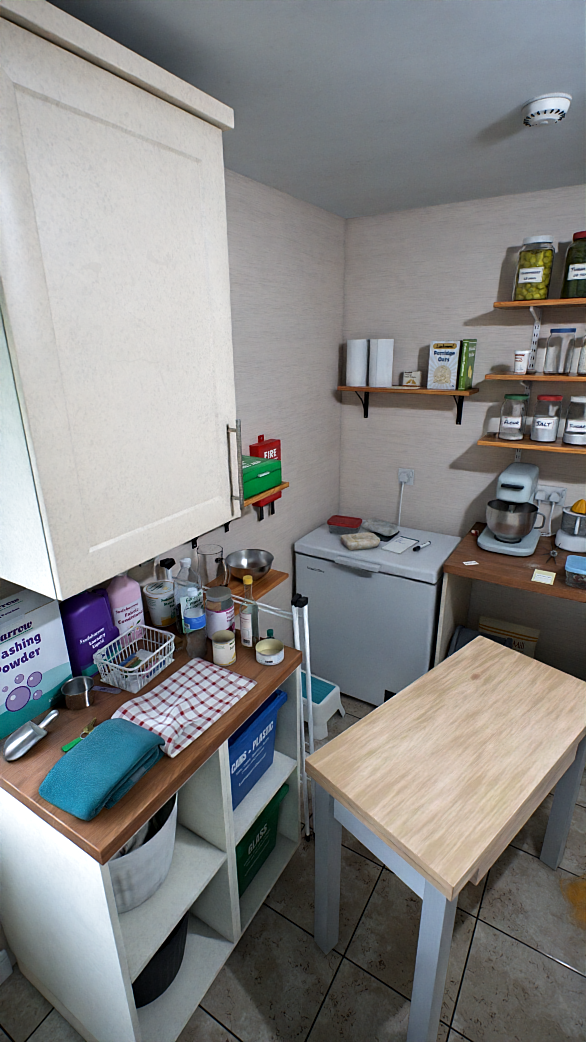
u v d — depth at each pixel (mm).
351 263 2554
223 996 1478
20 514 996
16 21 765
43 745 1199
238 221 1845
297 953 1579
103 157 930
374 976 1520
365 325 2611
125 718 1248
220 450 1354
